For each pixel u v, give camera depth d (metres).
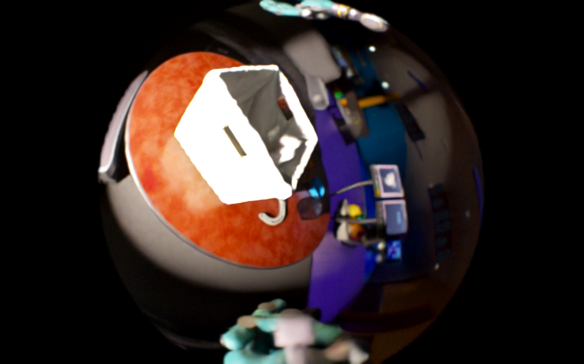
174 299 0.472
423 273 4.254
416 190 6.624
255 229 0.460
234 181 0.301
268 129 0.451
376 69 5.621
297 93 1.244
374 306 2.392
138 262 0.369
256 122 0.437
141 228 0.448
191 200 0.303
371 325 1.609
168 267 0.528
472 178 1.007
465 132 0.912
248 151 0.230
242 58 1.169
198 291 0.628
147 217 0.495
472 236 0.864
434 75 1.067
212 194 0.356
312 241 0.747
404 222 1.017
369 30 2.323
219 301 0.716
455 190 1.895
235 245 0.386
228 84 0.210
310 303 1.571
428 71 1.181
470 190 1.132
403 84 3.248
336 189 2.987
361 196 5.941
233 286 0.846
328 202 1.012
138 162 0.188
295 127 0.417
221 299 0.734
